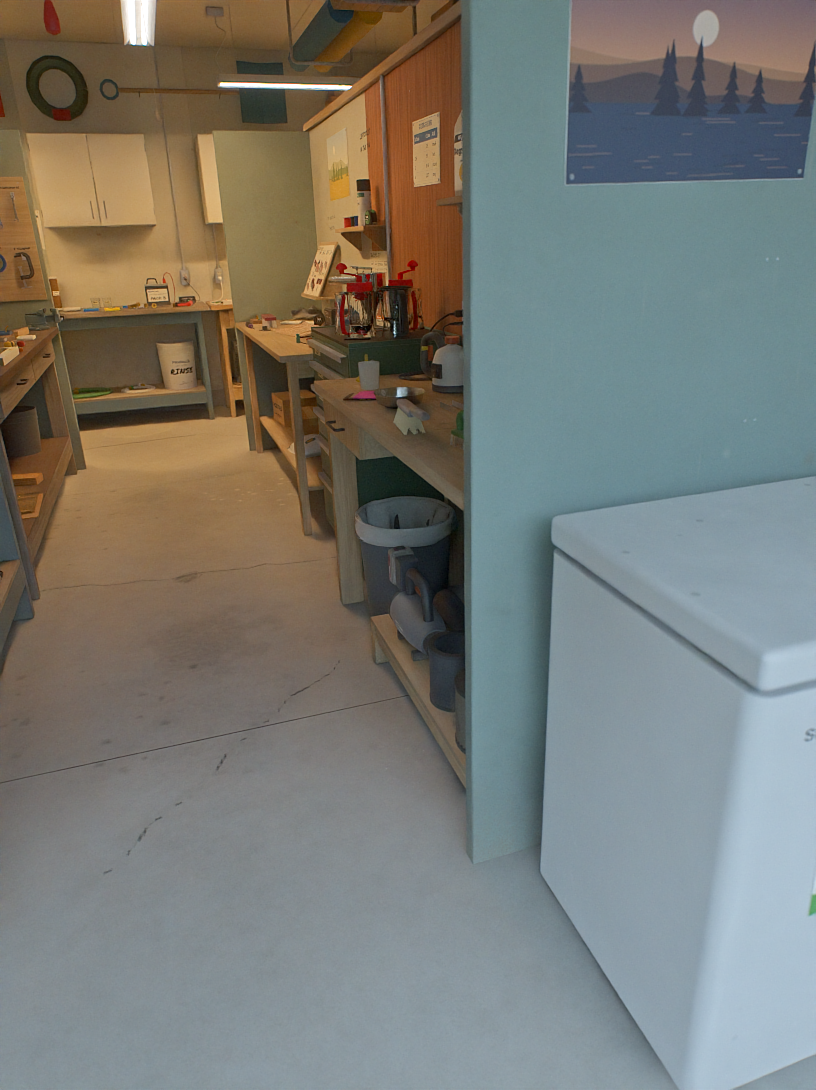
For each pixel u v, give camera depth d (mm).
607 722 1225
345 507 2774
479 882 1631
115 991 1419
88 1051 1314
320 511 3948
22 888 1658
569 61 1139
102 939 1527
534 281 1246
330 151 4171
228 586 3108
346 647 2603
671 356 1381
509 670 1517
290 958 1472
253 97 5914
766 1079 1233
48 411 4590
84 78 5567
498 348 1268
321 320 4443
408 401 1931
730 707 927
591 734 1283
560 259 1247
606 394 1365
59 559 3446
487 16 1084
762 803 948
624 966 1294
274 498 4179
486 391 1288
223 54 5790
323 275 4338
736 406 1467
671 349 1375
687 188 1275
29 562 2990
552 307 1273
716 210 1307
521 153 1167
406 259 3239
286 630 2734
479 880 1636
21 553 2969
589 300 1290
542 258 1237
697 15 1176
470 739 1561
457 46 2452
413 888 1622
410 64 2864
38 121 5570
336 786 1936
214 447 5306
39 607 2982
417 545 2477
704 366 1411
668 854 1110
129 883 1661
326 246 4457
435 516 2700
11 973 1462
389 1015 1356
